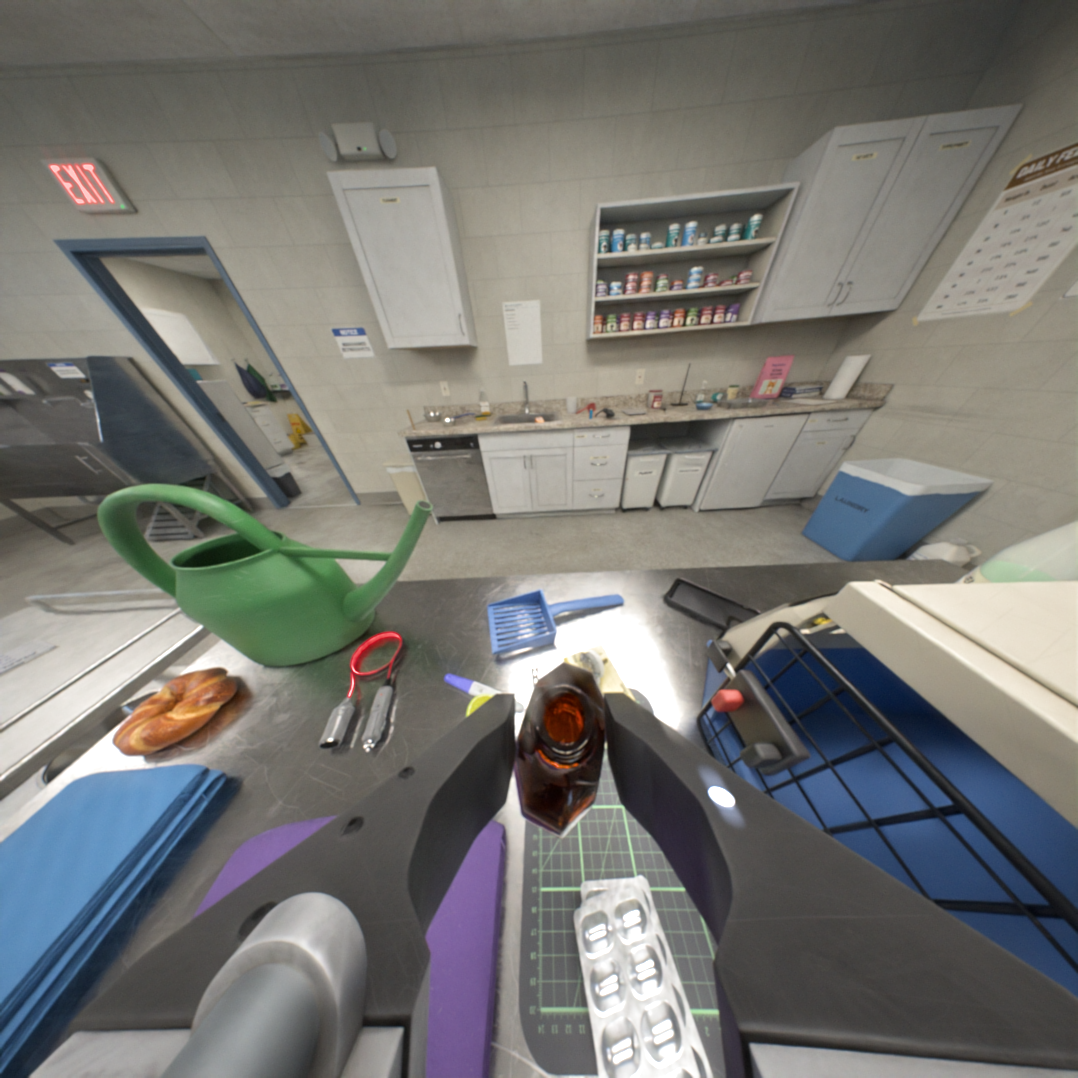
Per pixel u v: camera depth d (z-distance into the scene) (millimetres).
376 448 2640
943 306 1641
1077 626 136
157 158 1619
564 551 2083
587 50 1425
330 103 1507
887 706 327
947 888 233
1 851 261
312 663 433
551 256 1850
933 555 1590
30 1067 198
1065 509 1304
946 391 1636
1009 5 1397
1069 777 105
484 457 2117
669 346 2168
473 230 1776
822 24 1406
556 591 535
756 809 55
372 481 2858
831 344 2193
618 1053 176
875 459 1968
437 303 1758
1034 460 1373
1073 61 1269
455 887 219
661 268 1890
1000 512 1472
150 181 1668
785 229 1658
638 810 78
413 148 1590
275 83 1474
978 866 242
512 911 232
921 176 1504
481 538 2304
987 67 1493
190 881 259
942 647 133
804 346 2195
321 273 1894
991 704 121
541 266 1878
